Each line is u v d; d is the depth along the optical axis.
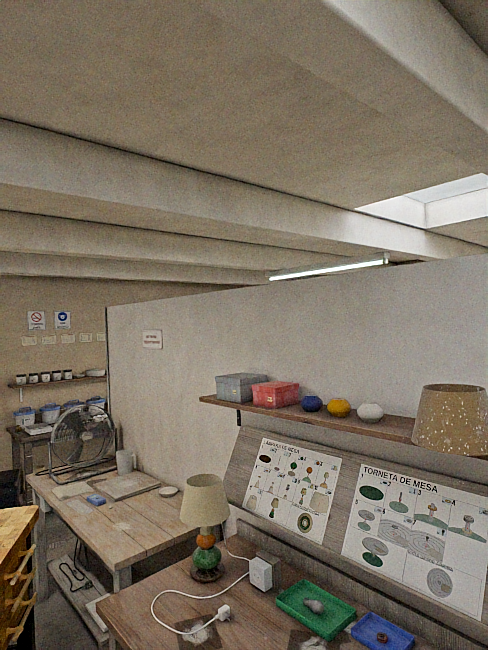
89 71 1.082
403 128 1.484
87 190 1.469
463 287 1.187
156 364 2.570
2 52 0.995
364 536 1.313
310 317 1.621
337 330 1.525
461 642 1.203
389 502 1.306
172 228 2.859
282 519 1.552
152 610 1.462
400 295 1.334
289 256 3.817
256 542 1.876
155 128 1.408
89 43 0.976
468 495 1.163
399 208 2.927
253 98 1.245
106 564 1.874
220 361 2.072
